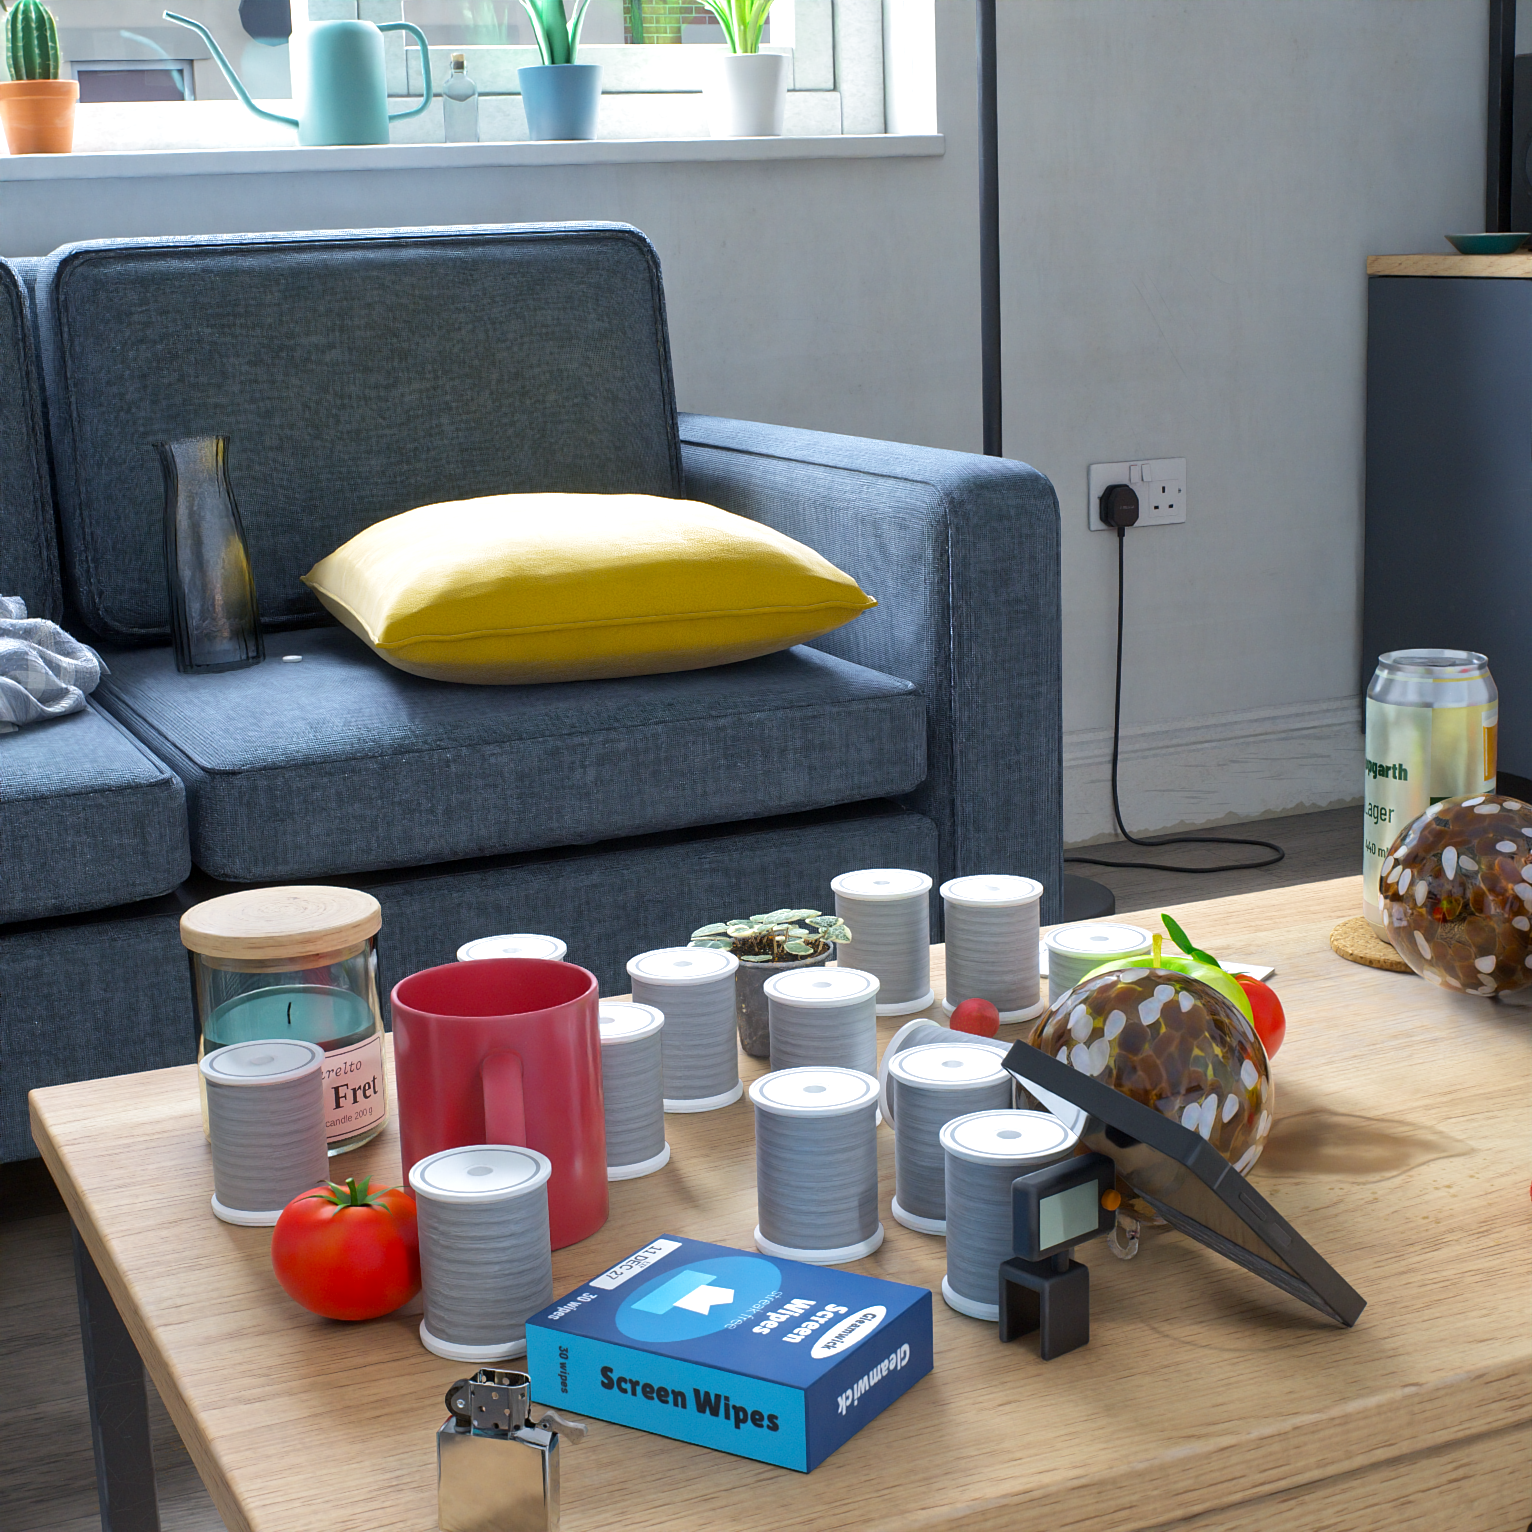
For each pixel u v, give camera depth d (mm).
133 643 2400
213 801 1937
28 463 2354
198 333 2392
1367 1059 1168
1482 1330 884
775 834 2174
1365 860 1328
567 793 2041
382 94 2787
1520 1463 886
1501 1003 1241
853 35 3130
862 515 2283
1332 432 3373
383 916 2024
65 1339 1921
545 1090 966
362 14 2892
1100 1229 873
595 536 2121
